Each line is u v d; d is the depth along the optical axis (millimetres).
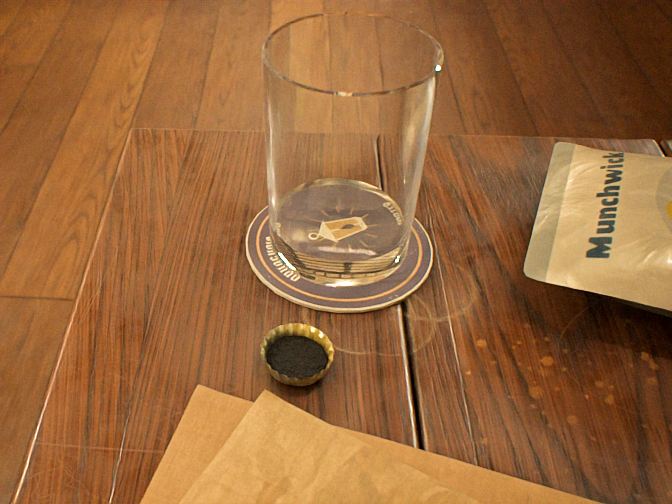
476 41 2356
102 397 355
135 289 408
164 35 2506
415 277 400
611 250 365
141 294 405
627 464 314
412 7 2562
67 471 326
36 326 1544
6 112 2189
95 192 1875
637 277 355
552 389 344
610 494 304
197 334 382
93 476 324
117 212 460
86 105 2194
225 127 2065
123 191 475
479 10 2517
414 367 360
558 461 317
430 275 404
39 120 2146
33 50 2476
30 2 2767
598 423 329
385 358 363
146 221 452
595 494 305
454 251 417
